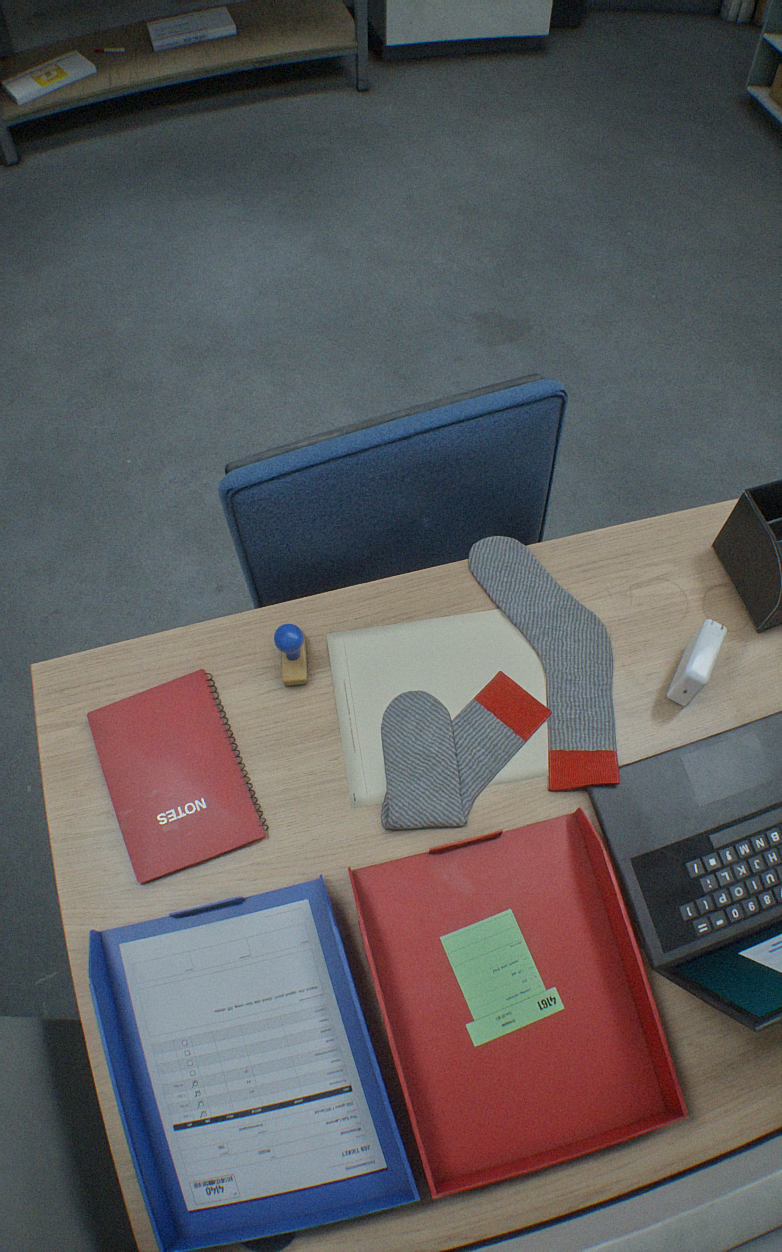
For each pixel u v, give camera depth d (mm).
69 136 2701
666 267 2372
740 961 742
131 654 974
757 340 2246
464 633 994
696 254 2410
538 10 2785
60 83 2498
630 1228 539
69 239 2404
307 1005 801
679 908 838
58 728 930
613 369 2166
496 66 2932
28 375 2137
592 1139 727
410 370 2144
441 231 2409
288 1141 737
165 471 1991
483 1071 775
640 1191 762
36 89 2460
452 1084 769
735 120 2834
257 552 992
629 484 1998
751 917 833
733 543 996
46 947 1494
